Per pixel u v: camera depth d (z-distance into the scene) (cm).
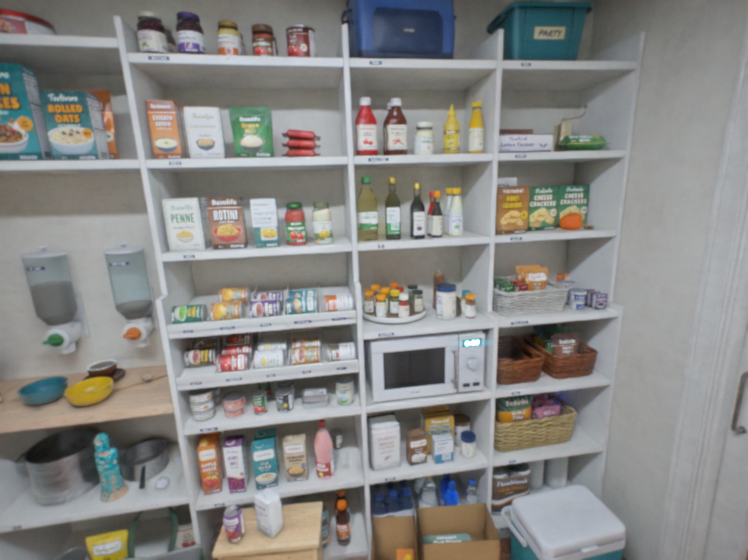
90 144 129.7
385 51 137.7
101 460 151.2
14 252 159.2
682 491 145.0
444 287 160.0
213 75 140.0
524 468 188.7
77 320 167.6
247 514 152.9
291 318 145.1
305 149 141.8
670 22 139.0
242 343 156.8
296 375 150.9
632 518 172.0
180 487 160.0
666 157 143.3
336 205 175.2
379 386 157.8
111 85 151.5
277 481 163.7
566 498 168.5
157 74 137.4
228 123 160.8
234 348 153.9
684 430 142.0
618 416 175.3
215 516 182.1
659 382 152.8
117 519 192.5
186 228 141.3
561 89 178.3
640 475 165.6
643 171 153.4
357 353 158.3
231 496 159.5
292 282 179.9
